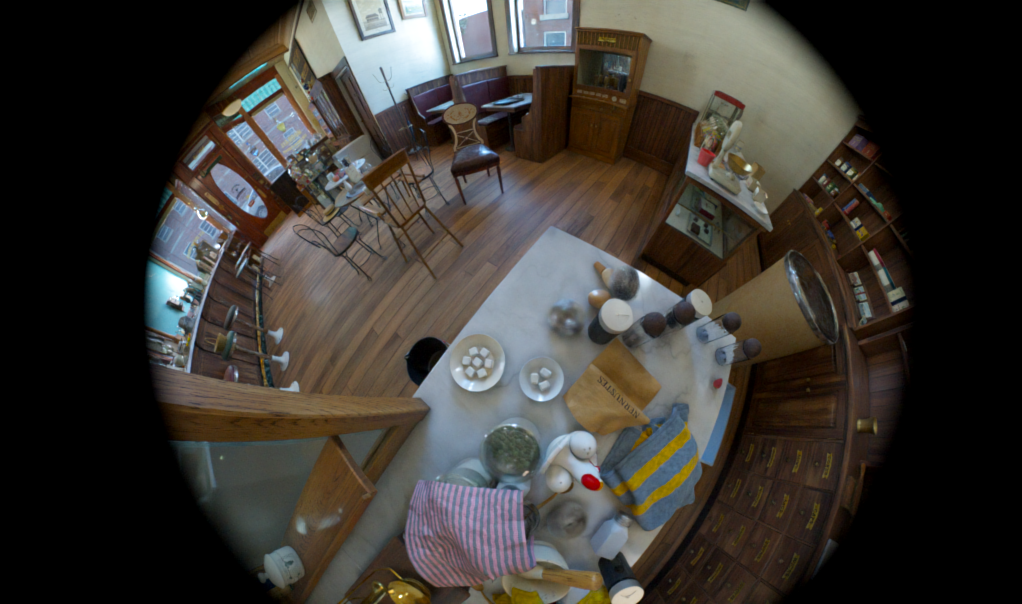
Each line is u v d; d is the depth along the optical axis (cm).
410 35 113.7
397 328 143.5
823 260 62.2
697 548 52.5
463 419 36.1
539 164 227.5
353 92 150.8
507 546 14.6
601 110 168.0
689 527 71.2
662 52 88.4
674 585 40.5
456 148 166.9
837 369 34.8
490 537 15.5
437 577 13.9
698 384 35.7
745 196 70.9
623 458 31.0
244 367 90.7
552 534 25.6
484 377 39.0
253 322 137.4
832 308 39.2
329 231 215.1
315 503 10.5
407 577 15.3
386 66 133.7
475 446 33.9
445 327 142.2
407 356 111.1
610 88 152.0
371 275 167.9
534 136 196.0
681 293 144.7
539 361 38.9
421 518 18.7
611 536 21.6
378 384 125.5
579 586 13.1
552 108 169.9
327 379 126.1
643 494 24.8
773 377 83.7
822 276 62.6
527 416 36.1
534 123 179.4
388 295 156.7
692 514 75.5
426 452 33.1
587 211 184.7
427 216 195.7
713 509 66.5
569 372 39.1
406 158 86.1
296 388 118.9
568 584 14.1
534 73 122.6
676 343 39.9
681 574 44.3
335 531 9.3
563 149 247.4
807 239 81.7
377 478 28.8
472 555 14.0
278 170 301.7
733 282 147.2
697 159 84.9
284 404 9.5
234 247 140.8
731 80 69.7
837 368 35.0
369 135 247.0
